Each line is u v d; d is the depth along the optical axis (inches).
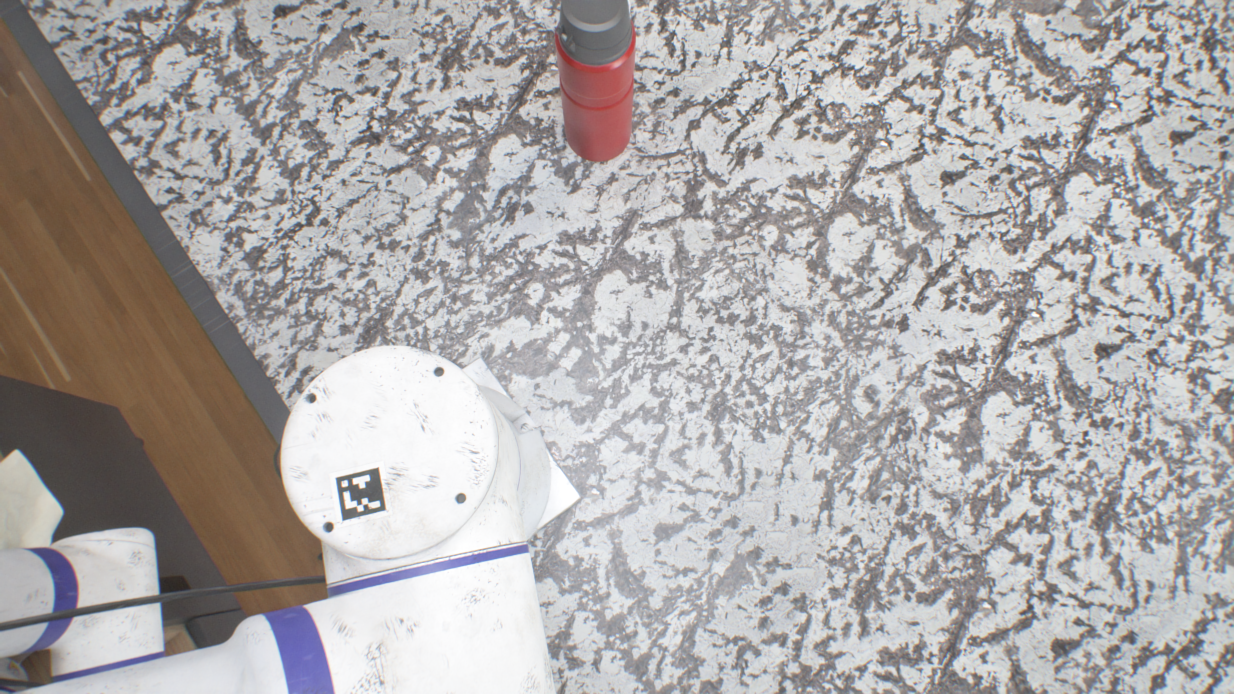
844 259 37.25
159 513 53.48
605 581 33.75
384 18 39.82
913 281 37.05
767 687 32.88
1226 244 37.71
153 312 65.45
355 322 36.18
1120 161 38.62
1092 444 35.41
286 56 39.24
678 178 38.06
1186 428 35.65
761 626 33.42
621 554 34.01
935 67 39.66
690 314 36.51
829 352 36.20
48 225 67.05
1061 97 39.38
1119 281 37.20
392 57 39.32
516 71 39.25
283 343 35.91
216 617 51.26
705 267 37.05
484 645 22.77
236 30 39.53
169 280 66.11
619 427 35.26
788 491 34.73
